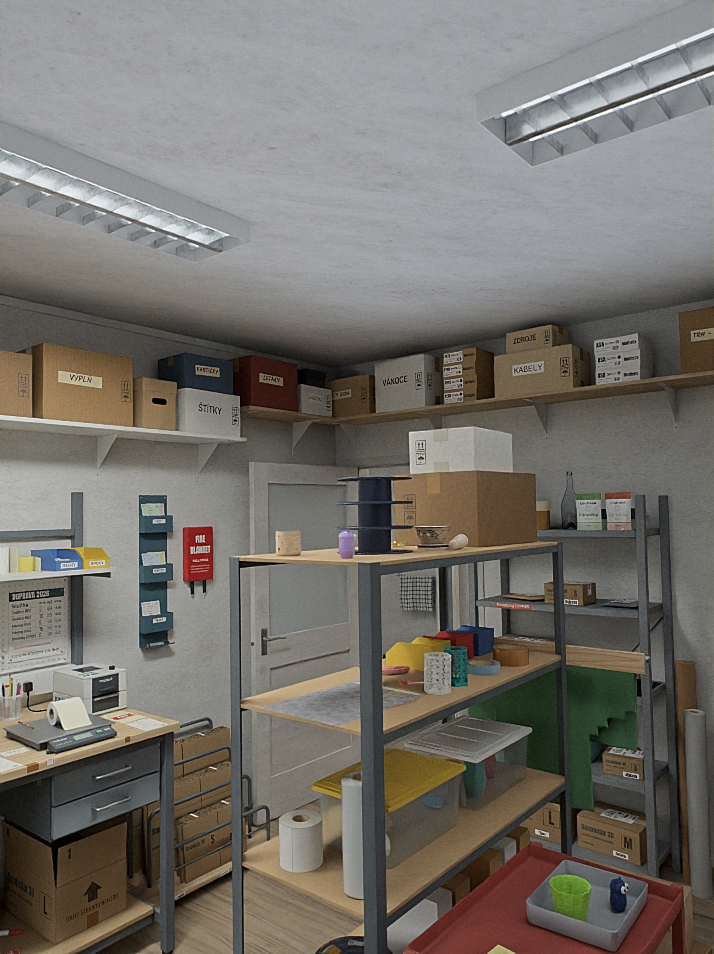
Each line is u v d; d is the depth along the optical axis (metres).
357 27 1.432
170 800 2.835
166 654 3.699
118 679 3.034
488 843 1.846
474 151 1.937
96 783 2.618
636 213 2.365
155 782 2.812
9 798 2.690
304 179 2.082
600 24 1.436
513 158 1.979
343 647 4.504
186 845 3.234
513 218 2.389
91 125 1.775
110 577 3.136
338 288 3.106
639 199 2.258
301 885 1.623
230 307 3.364
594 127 1.780
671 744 3.385
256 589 3.985
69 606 3.298
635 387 3.378
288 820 1.726
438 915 1.854
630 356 3.333
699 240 2.616
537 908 1.546
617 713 2.227
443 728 2.252
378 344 4.165
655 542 3.495
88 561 3.074
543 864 1.820
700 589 3.362
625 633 3.575
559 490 3.812
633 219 2.414
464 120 1.781
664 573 3.424
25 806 2.612
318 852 1.704
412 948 1.443
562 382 3.512
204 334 3.863
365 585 1.514
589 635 3.690
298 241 2.559
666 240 2.610
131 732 2.721
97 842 2.746
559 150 1.815
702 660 3.349
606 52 1.474
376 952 1.472
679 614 3.418
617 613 3.217
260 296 3.201
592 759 3.415
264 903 3.158
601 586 3.657
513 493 2.182
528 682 2.402
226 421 3.700
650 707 3.116
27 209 2.253
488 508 2.067
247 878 3.376
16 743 2.613
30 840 2.714
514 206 2.294
